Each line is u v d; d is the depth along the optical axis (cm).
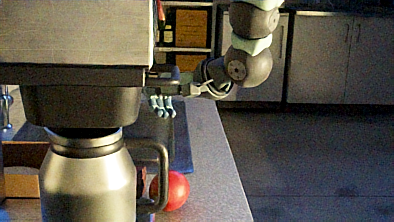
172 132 131.9
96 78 57.6
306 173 336.1
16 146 97.8
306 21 434.1
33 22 54.8
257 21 68.9
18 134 124.9
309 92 453.2
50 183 66.4
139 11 55.2
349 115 462.0
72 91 60.6
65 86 60.3
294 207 290.4
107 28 55.5
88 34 55.5
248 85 74.6
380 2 487.9
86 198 65.7
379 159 363.9
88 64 56.6
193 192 97.6
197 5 449.9
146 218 78.5
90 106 61.5
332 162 355.6
